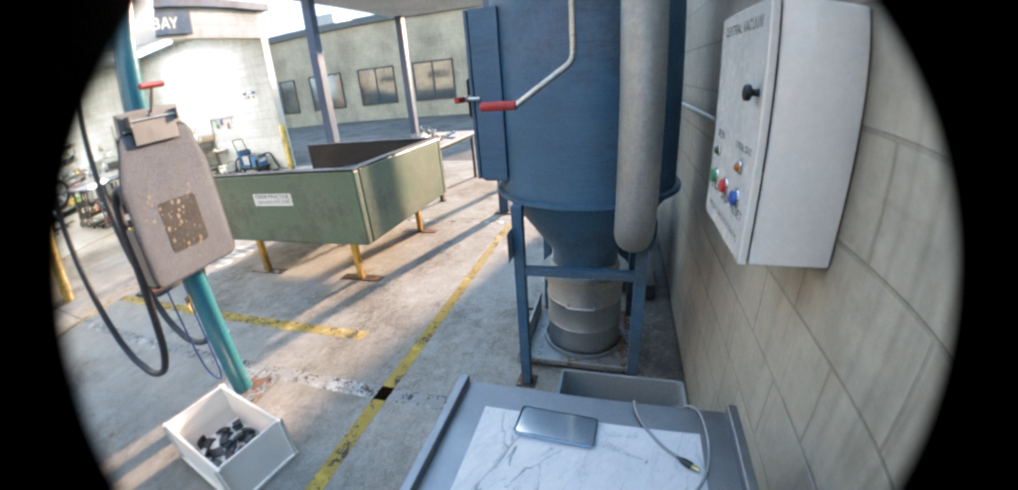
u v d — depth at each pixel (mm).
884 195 521
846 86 557
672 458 697
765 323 1000
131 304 3284
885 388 489
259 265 3900
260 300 3206
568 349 2205
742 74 709
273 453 1665
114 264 4305
